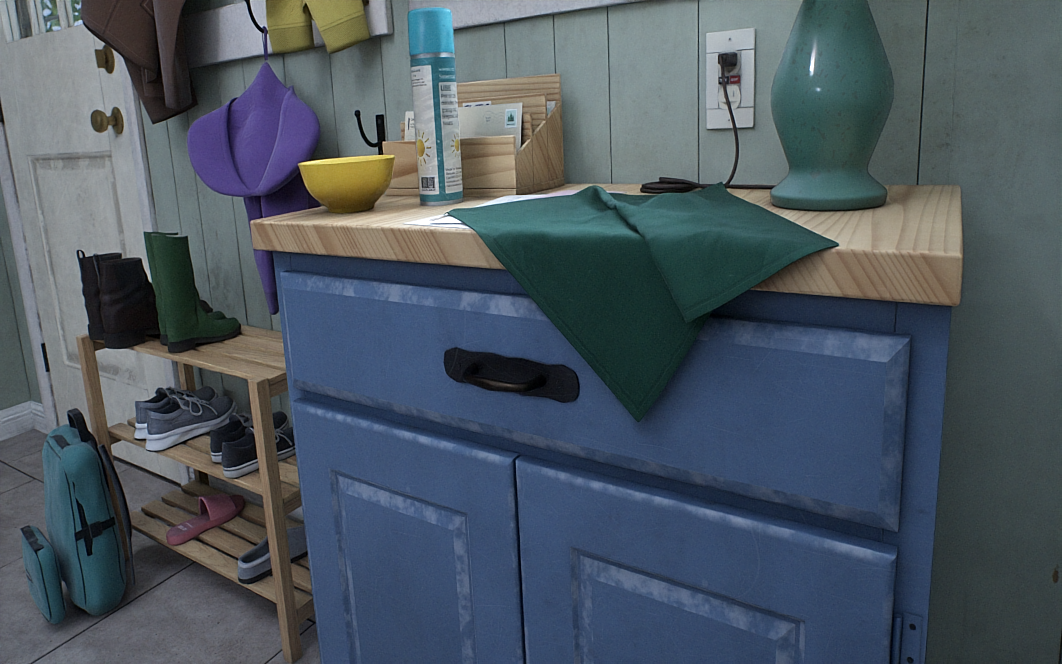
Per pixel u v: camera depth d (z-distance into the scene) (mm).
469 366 778
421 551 901
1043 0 793
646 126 1084
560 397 732
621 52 1084
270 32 1326
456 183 981
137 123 1845
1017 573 912
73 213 2170
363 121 1411
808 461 603
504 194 1024
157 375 2058
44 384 2491
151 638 1476
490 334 772
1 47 2226
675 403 663
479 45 1226
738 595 663
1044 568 894
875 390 562
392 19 1323
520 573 822
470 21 1210
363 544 965
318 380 952
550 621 800
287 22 1340
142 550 1794
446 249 771
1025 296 853
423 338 829
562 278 685
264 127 1421
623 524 720
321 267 937
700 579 682
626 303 655
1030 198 833
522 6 1149
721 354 629
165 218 1880
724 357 628
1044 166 820
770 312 618
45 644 1479
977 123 848
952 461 931
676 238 620
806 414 596
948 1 842
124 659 1421
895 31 878
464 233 754
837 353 574
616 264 654
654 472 696
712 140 1031
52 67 2072
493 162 1024
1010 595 922
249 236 1688
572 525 757
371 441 915
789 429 607
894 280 531
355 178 932
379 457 912
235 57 1568
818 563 614
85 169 2082
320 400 990
